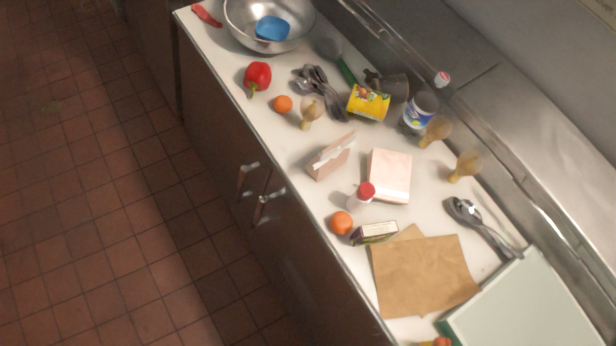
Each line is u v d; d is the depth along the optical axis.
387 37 1.082
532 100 0.888
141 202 1.841
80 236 1.735
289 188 0.939
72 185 1.896
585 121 0.828
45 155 2.002
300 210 0.960
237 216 1.576
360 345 0.882
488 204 0.863
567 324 0.623
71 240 1.722
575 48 0.807
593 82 0.783
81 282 1.604
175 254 1.685
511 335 0.631
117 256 1.679
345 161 0.951
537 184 0.751
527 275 0.704
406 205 0.878
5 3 2.797
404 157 0.905
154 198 1.854
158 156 1.996
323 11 1.312
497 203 0.871
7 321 1.484
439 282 0.752
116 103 2.209
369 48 1.163
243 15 1.272
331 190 0.912
